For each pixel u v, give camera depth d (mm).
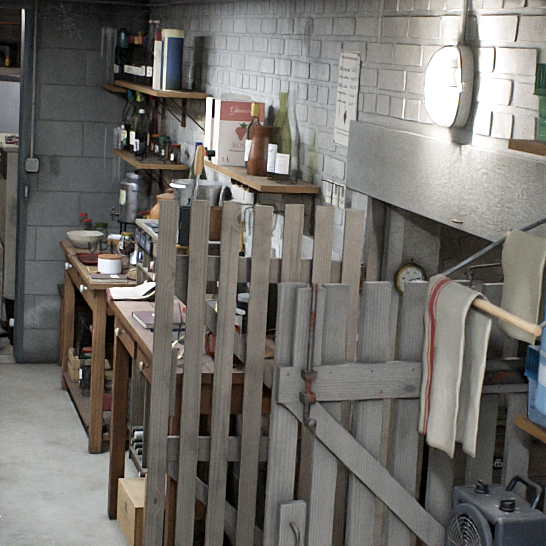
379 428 2737
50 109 7550
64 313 7160
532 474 4830
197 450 3972
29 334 7748
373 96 3960
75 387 6880
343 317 2661
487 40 3199
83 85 7575
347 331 3982
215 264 3900
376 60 3941
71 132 7604
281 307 2607
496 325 2796
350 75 4159
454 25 3388
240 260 3910
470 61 3265
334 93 4325
